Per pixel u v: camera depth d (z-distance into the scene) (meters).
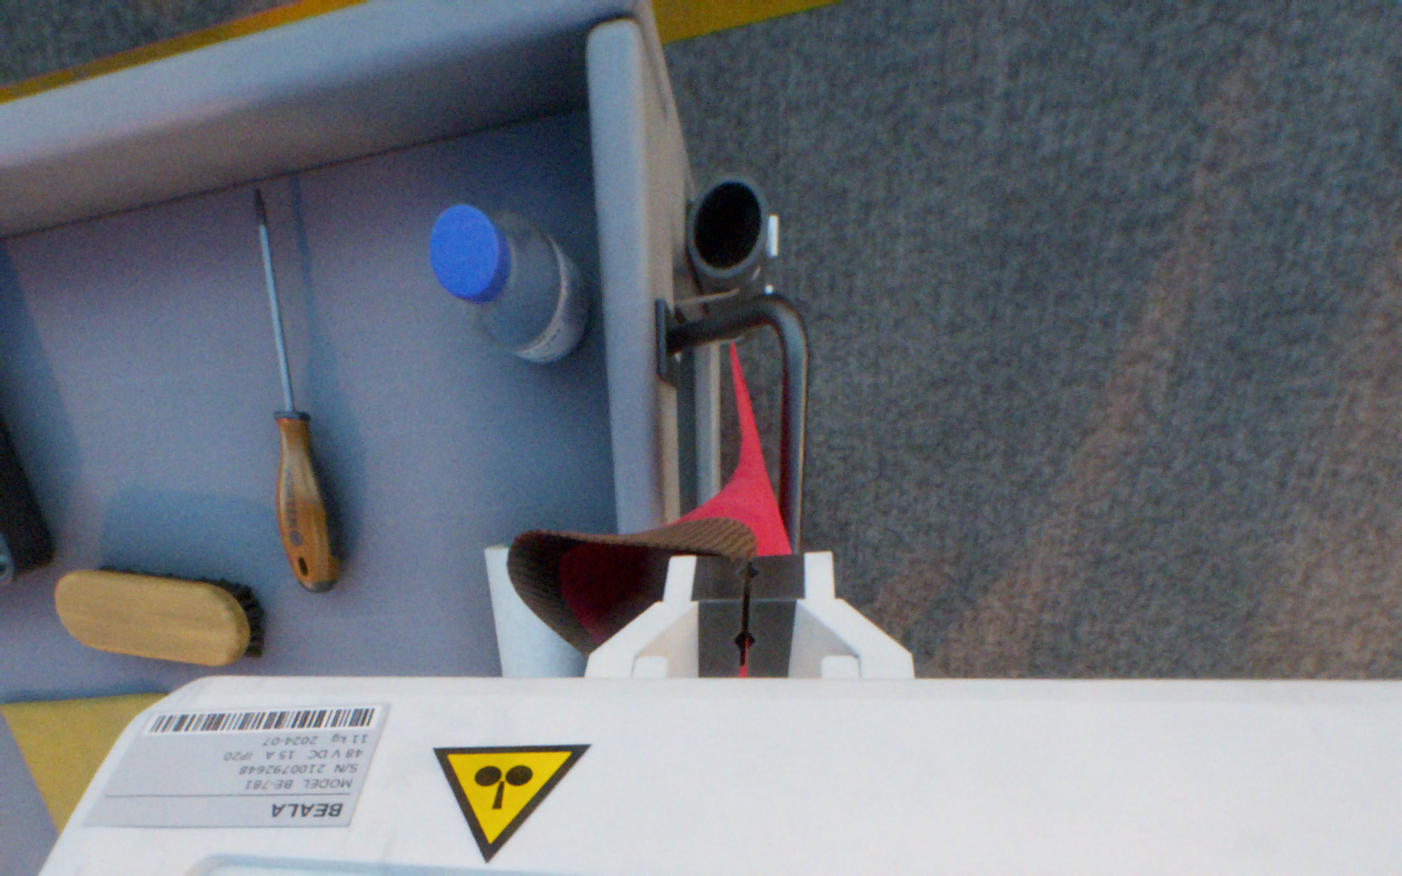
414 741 0.108
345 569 0.461
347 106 0.313
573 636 0.174
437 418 0.409
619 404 0.328
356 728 0.111
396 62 0.289
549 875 0.092
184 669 0.519
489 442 0.409
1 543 0.451
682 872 0.088
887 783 0.092
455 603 0.457
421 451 0.418
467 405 0.402
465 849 0.095
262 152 0.345
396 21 0.282
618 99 0.280
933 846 0.086
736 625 0.136
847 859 0.086
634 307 0.310
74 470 0.465
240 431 0.433
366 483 0.433
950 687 0.101
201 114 0.310
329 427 0.422
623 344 0.317
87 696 0.547
